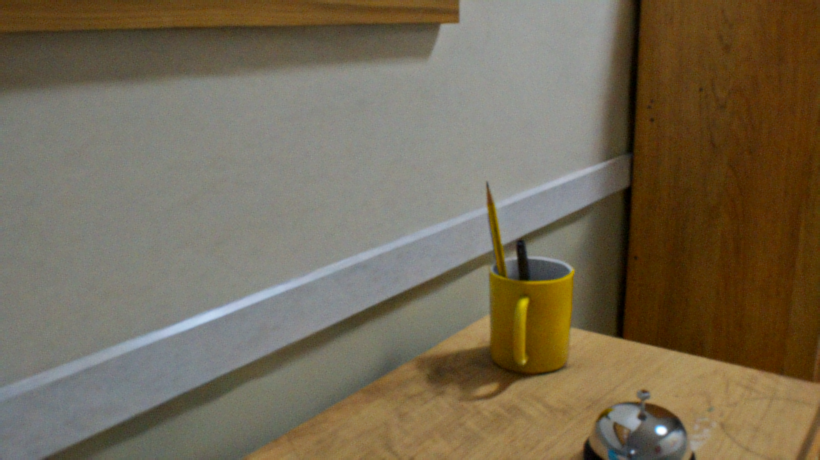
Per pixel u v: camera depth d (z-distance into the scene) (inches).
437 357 30.26
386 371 30.08
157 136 20.10
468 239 32.81
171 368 20.96
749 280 44.44
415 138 29.46
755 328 44.84
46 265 18.08
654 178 46.57
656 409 22.28
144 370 20.24
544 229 39.78
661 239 47.17
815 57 39.70
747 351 45.43
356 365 28.46
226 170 22.16
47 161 17.74
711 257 45.51
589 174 42.37
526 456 23.12
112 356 19.40
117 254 19.62
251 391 24.23
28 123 17.24
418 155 29.78
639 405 22.40
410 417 25.62
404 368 29.34
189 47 20.51
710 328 46.52
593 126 43.06
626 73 45.99
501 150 34.98
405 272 29.37
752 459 22.58
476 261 34.56
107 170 19.05
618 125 46.09
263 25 21.41
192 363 21.53
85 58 18.14
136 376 20.05
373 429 24.90
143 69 19.47
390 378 28.53
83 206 18.65
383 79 27.38
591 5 40.66
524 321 26.58
